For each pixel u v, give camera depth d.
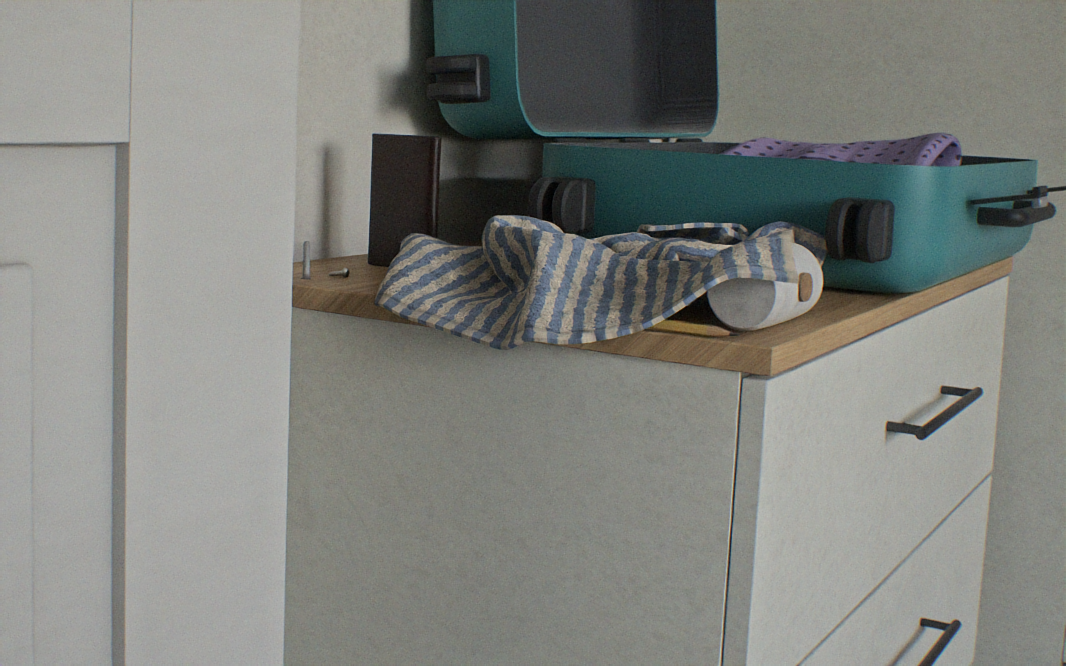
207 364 0.673
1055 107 1.586
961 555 1.447
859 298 1.112
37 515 0.596
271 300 0.713
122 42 0.606
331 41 1.253
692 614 0.904
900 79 1.684
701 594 0.899
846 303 1.079
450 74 1.286
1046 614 1.622
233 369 0.691
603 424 0.932
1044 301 1.606
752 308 0.904
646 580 0.921
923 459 1.250
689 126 1.688
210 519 0.684
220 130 0.667
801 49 1.751
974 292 1.376
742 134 1.802
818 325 0.959
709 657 0.899
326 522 1.070
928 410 1.249
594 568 0.942
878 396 1.095
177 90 0.639
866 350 1.053
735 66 1.802
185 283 0.655
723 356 0.877
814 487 0.970
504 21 1.276
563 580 0.956
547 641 0.966
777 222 1.101
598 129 1.615
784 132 1.771
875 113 1.704
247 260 0.693
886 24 1.690
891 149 1.436
